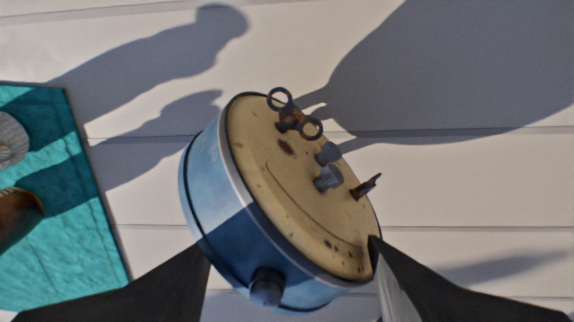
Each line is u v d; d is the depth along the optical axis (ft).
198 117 0.722
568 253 0.839
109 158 0.804
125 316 0.261
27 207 0.840
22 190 0.848
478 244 0.849
